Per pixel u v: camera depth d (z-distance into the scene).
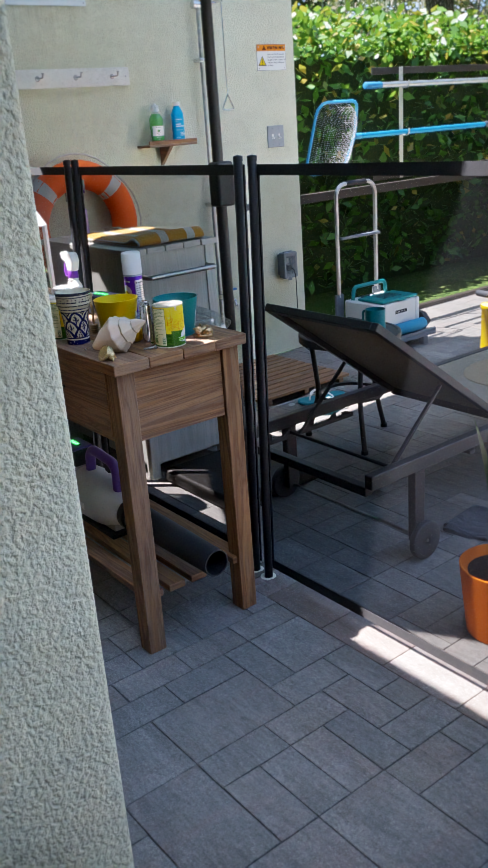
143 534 2.122
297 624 2.318
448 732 1.875
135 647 2.272
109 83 3.968
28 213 0.873
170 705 2.031
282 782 1.769
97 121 3.991
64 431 0.957
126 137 4.101
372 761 1.810
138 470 2.068
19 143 0.850
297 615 2.365
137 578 2.170
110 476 2.549
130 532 2.130
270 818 1.679
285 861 1.581
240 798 1.735
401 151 5.386
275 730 1.921
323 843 1.613
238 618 2.367
